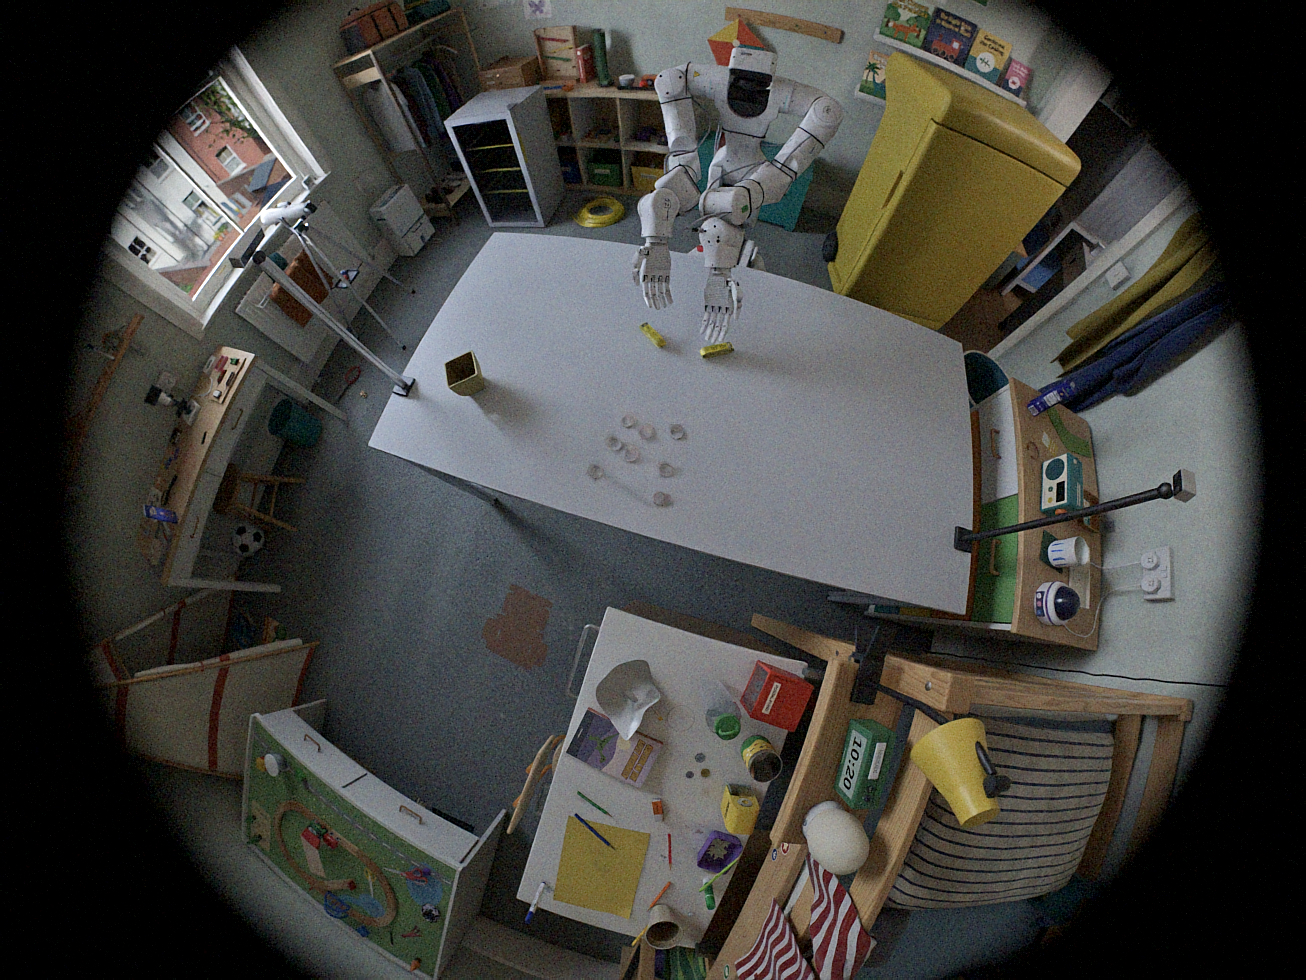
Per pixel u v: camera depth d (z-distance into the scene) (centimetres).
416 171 195.6
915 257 145.0
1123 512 65.0
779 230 215.0
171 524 85.7
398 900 71.9
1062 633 63.7
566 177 223.4
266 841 71.2
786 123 170.6
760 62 58.8
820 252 209.3
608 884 61.1
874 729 40.5
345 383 182.7
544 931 101.6
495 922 101.2
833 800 41.8
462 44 142.3
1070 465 66.1
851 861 30.3
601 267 100.6
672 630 80.2
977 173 93.9
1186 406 45.4
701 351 89.2
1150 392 58.0
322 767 90.3
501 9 120.6
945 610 72.1
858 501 80.0
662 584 152.3
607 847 64.5
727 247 72.0
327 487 165.1
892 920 35.3
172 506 88.1
